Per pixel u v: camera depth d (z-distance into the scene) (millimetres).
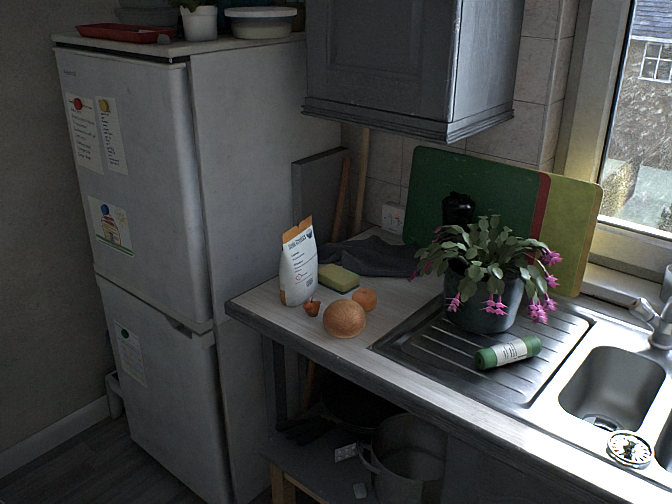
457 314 1349
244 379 1760
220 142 1426
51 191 1944
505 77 1377
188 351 1640
